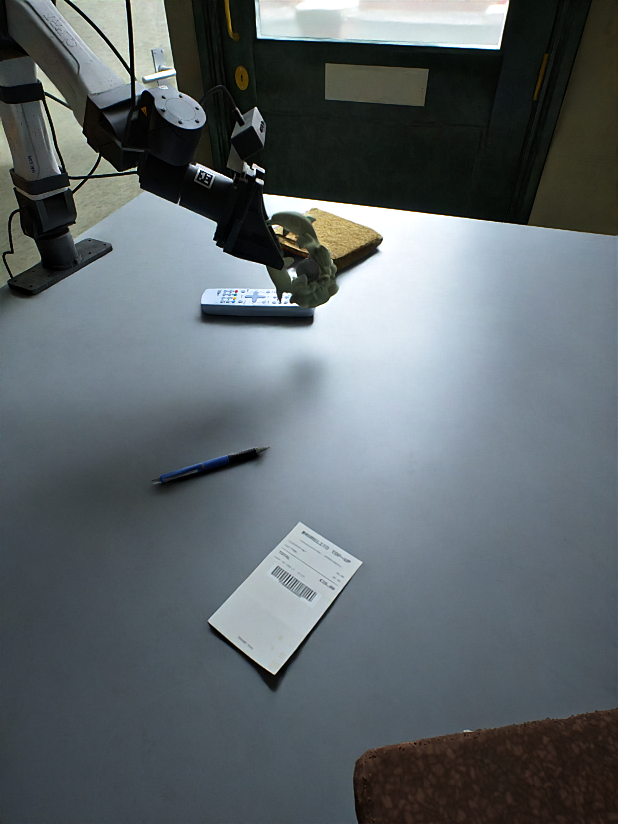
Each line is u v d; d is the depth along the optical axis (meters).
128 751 0.400
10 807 0.375
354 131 1.544
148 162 0.616
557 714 0.415
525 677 0.436
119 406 0.687
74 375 0.736
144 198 1.211
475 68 1.342
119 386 0.717
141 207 1.173
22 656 0.453
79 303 0.876
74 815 0.371
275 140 1.638
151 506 0.568
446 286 0.905
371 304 0.865
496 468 0.603
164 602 0.488
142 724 0.413
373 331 0.808
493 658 0.447
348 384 0.715
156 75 1.345
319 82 1.482
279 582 0.498
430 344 0.781
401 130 1.501
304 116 1.559
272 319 0.835
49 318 0.844
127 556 0.524
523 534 0.538
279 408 0.681
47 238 0.904
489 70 1.335
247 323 0.827
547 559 0.516
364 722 0.413
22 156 0.791
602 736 0.364
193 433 0.649
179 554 0.525
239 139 0.572
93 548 0.531
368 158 1.582
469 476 0.595
